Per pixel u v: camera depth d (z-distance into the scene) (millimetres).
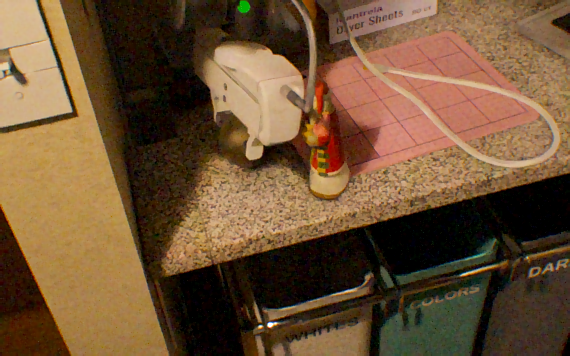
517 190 1311
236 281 1003
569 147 848
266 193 837
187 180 867
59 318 746
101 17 861
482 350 1233
